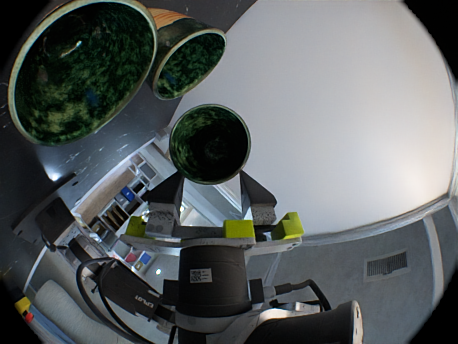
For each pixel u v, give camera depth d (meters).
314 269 0.656
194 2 0.078
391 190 0.197
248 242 0.090
